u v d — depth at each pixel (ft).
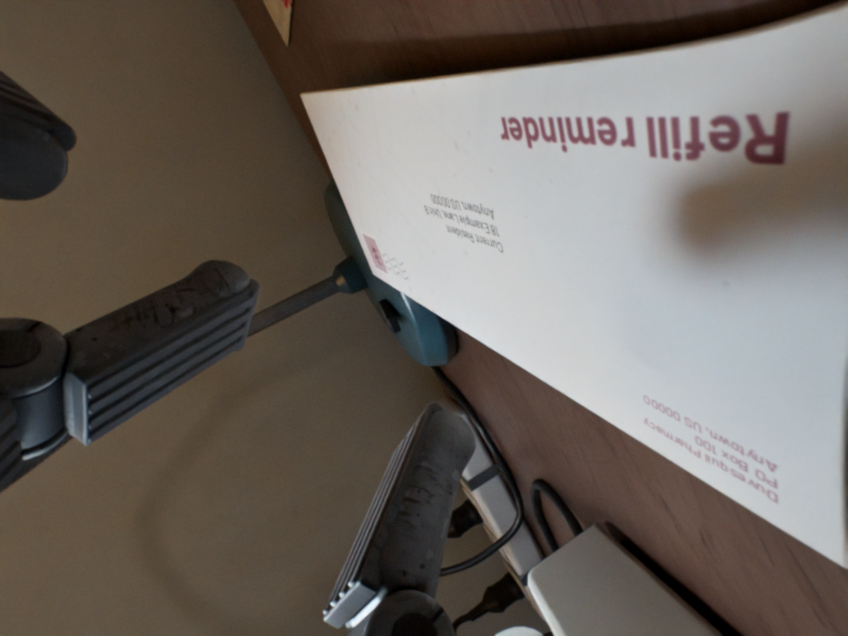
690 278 0.350
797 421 0.337
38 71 1.362
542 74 0.373
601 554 0.805
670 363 0.409
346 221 1.094
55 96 1.374
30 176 0.243
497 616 1.895
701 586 0.668
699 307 0.356
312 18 0.860
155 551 1.570
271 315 1.236
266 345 1.578
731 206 0.299
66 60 1.372
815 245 0.273
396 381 1.694
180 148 1.456
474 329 0.719
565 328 0.515
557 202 0.429
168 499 1.561
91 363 0.300
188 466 1.564
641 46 0.318
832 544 0.372
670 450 0.467
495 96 0.430
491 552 1.400
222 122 1.475
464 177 0.537
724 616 0.659
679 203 0.327
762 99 0.260
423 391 1.722
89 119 1.396
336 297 1.613
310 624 1.720
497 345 0.679
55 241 1.409
